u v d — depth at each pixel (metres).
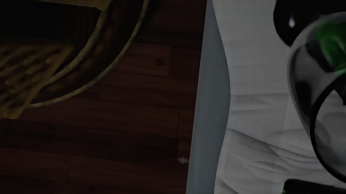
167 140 1.485
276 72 0.509
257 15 0.496
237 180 0.537
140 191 1.528
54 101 1.357
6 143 1.514
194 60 1.425
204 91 0.522
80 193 1.540
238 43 0.503
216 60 0.511
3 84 0.116
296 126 0.520
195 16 1.395
